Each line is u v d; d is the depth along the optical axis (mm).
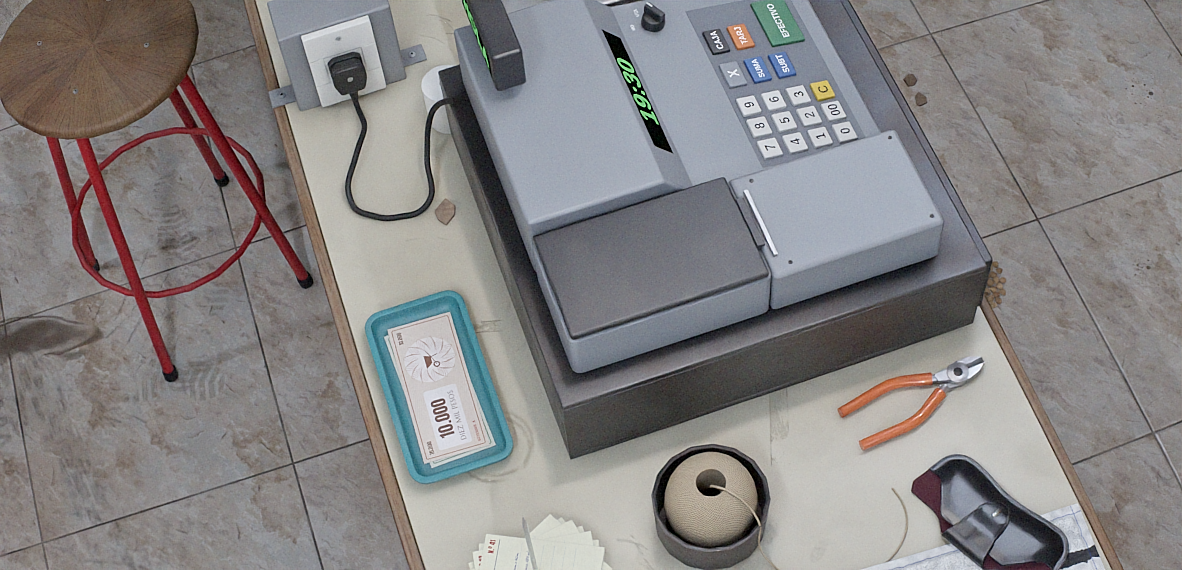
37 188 2982
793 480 1591
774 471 1597
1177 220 2793
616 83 1595
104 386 2758
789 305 1557
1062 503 1559
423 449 1627
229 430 2701
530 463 1618
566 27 1635
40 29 2353
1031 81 2964
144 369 2770
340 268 1747
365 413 1658
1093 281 2742
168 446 2692
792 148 1600
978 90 2960
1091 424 2607
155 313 2826
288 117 1857
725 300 1508
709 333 1547
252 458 2672
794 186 1552
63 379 2770
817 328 1554
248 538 2600
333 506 2621
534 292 1581
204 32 3146
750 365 1570
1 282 2881
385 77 1855
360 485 2637
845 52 1706
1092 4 3050
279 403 2721
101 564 2590
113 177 2982
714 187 1546
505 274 1677
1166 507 2523
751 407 1634
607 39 1634
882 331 1603
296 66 1792
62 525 2629
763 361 1572
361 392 1670
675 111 1620
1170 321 2693
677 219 1530
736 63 1655
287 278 2845
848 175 1555
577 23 1636
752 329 1546
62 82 2297
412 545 1582
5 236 2932
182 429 2707
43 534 2622
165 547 2600
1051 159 2874
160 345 2679
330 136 1836
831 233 1523
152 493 2650
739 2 1706
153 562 2587
